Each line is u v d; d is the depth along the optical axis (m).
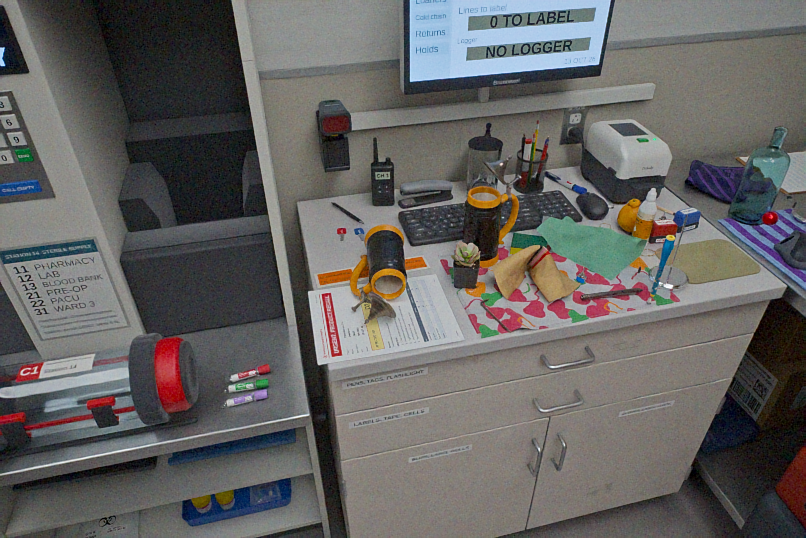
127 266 1.067
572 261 1.310
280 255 1.099
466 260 1.207
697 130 1.754
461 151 1.599
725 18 1.559
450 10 1.225
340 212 1.488
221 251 1.096
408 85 1.299
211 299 1.154
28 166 0.904
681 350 1.316
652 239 1.354
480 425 1.298
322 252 1.347
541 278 1.199
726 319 1.288
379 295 1.112
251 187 1.155
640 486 1.652
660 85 1.631
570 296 1.210
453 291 1.230
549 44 1.322
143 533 1.622
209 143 1.261
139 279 1.088
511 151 1.639
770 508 1.412
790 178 1.648
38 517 1.406
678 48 1.577
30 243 0.980
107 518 1.634
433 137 1.555
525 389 1.261
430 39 1.251
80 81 0.998
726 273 1.268
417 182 1.490
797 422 1.811
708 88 1.676
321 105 1.360
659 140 1.469
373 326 1.143
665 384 1.380
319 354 1.082
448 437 1.295
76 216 0.972
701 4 1.519
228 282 1.140
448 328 1.135
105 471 1.452
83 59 1.034
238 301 1.172
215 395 1.059
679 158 1.801
